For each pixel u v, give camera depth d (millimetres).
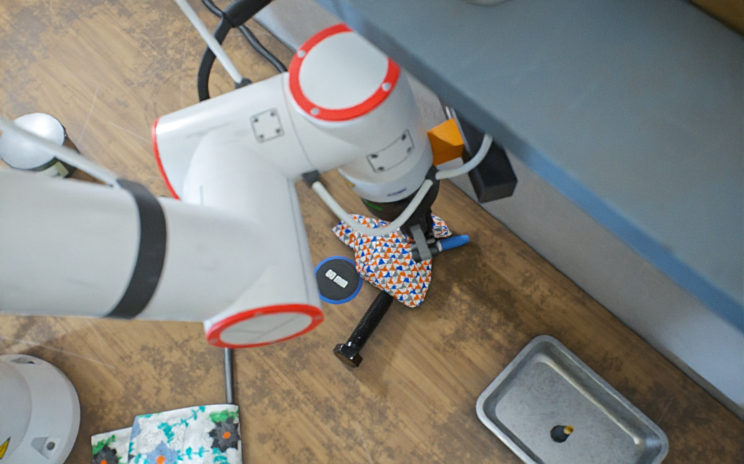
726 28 337
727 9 328
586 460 687
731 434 698
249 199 449
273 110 465
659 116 317
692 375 721
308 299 438
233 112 472
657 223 296
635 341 738
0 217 318
